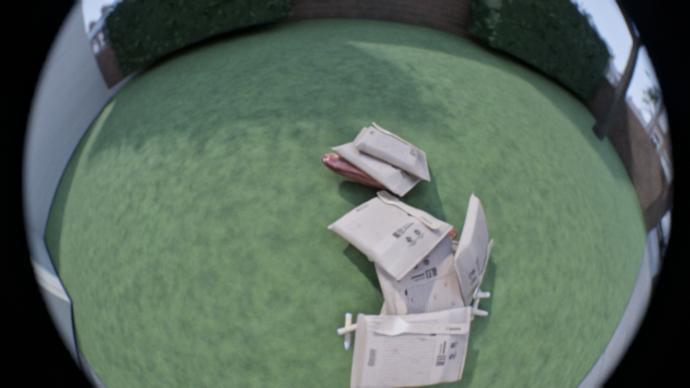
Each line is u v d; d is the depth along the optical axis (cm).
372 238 31.6
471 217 31.4
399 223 33.0
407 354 21.4
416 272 28.7
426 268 28.8
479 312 28.7
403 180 41.6
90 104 76.4
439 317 23.8
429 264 29.2
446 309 26.4
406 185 41.2
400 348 22.1
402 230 31.2
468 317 23.9
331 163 45.3
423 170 43.8
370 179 44.3
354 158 42.4
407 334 23.0
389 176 39.8
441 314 24.2
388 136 49.3
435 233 30.6
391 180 39.6
